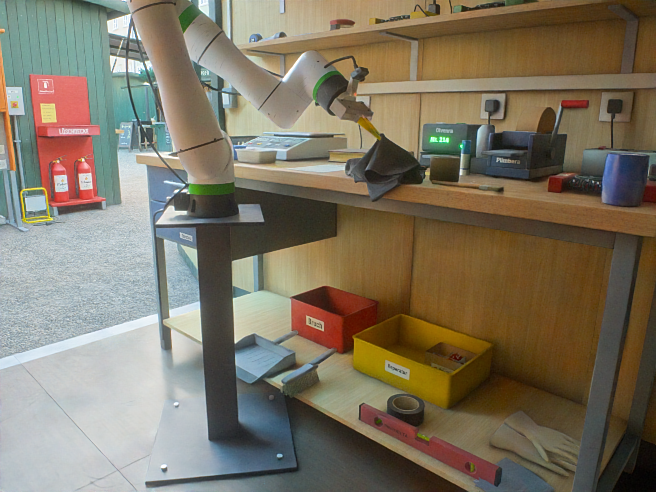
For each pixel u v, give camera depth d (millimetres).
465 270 1845
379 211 2074
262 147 1850
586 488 1035
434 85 1776
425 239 1943
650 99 1348
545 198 1003
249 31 2430
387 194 1226
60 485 1429
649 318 1393
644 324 1458
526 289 1695
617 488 1439
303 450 1613
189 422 1728
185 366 2151
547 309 1656
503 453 1368
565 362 1644
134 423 1739
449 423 1507
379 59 1941
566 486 1239
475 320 1853
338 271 2299
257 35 2247
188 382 2020
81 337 2413
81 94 5581
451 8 1631
